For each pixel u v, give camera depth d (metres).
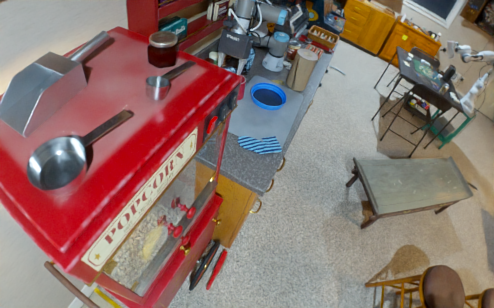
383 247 1.817
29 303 0.754
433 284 1.007
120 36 0.545
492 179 2.696
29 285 0.734
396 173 1.883
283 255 1.665
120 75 0.454
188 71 0.497
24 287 0.708
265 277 1.545
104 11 0.619
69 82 0.374
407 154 2.610
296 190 2.036
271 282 1.528
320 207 1.971
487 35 3.125
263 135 1.094
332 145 2.453
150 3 0.634
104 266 0.322
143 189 0.345
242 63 0.953
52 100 0.351
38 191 0.278
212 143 1.002
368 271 1.668
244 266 1.571
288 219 1.855
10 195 0.263
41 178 0.289
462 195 1.875
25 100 0.366
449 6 3.244
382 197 1.699
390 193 1.737
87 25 0.591
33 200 0.269
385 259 1.750
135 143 0.362
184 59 0.522
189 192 0.899
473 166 2.772
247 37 0.894
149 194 0.372
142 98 0.425
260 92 1.276
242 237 1.701
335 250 1.747
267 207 1.890
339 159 2.349
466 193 1.903
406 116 3.116
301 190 2.045
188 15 0.996
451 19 3.326
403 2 3.590
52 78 0.413
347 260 1.707
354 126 2.719
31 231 0.254
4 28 0.380
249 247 1.663
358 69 3.652
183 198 0.930
